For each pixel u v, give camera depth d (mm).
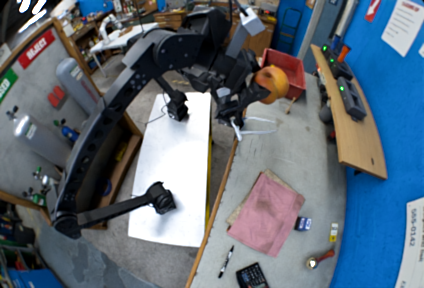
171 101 747
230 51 233
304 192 527
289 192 519
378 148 339
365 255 250
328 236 433
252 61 255
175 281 1010
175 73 2256
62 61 511
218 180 1482
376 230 257
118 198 1363
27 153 462
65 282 708
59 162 674
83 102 805
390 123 301
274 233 453
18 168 381
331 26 851
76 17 1868
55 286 513
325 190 525
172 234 618
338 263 359
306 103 747
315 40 1284
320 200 507
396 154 259
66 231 182
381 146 343
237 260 422
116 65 2563
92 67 2445
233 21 1759
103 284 867
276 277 381
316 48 643
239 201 521
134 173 1499
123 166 1408
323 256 376
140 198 464
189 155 802
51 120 644
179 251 1160
